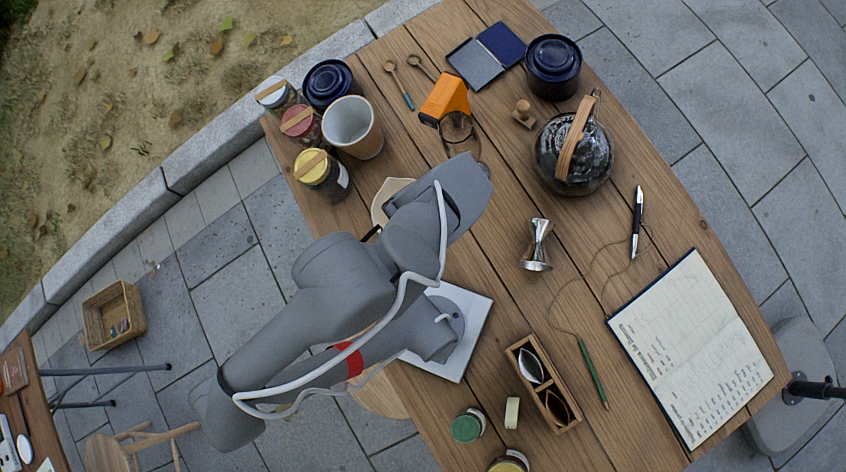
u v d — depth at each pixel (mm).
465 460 787
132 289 1867
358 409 1593
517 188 889
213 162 1917
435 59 996
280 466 1597
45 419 996
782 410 1133
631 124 868
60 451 961
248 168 1933
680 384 724
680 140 1563
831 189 1358
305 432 1612
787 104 1480
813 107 1444
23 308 1989
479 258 874
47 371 1155
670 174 827
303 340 392
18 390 1048
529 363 798
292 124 886
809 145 1421
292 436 1618
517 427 783
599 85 901
